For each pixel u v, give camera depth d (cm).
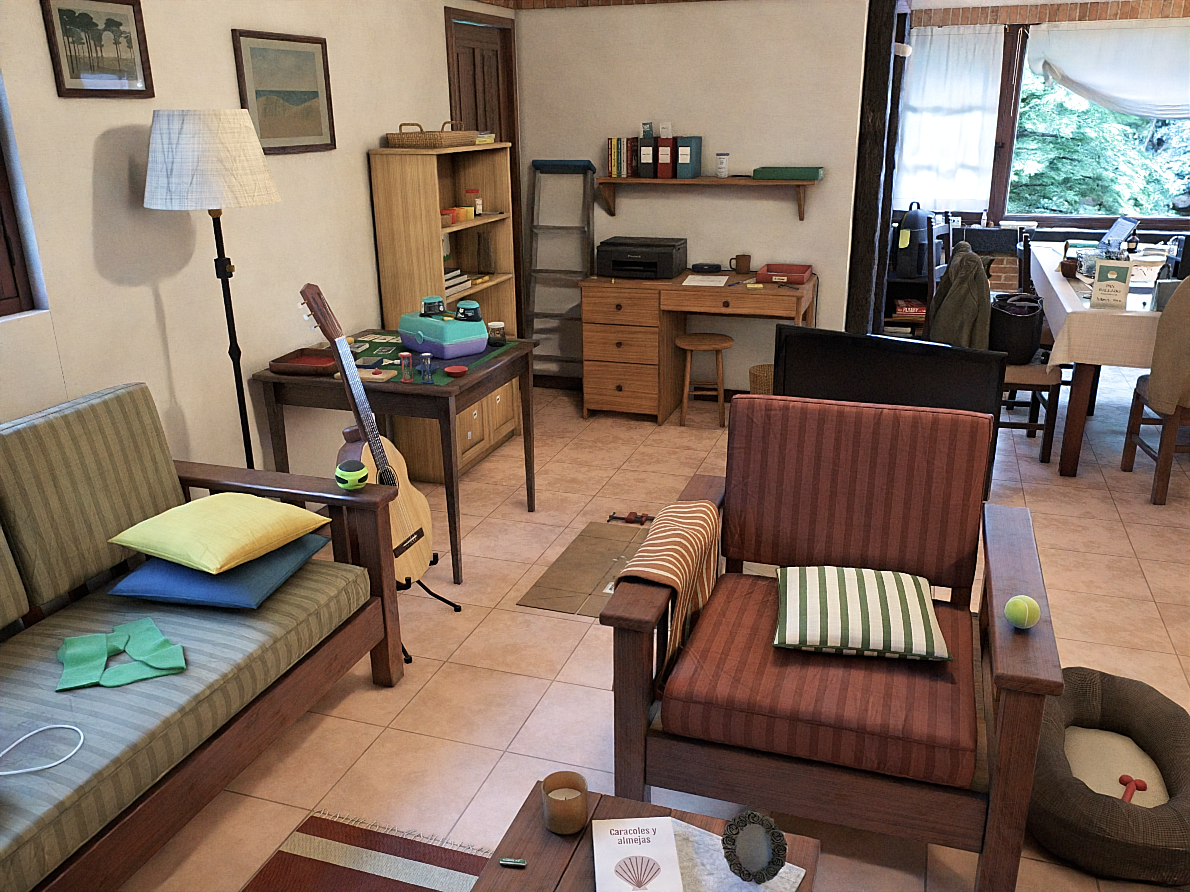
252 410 352.4
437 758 257.5
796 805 209.3
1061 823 214.9
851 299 536.4
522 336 580.0
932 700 205.2
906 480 242.0
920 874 217.3
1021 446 484.9
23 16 251.7
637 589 215.7
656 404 516.1
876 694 206.9
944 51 687.1
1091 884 214.1
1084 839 211.5
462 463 447.1
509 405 493.5
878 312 637.1
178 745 205.8
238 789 246.8
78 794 182.5
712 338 515.7
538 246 568.4
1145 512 406.0
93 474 254.4
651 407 517.6
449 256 478.3
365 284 414.9
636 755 217.2
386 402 336.3
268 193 284.6
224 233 329.9
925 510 241.8
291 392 347.6
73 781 183.9
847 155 500.0
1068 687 258.4
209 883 217.0
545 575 356.3
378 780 249.4
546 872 160.5
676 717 212.4
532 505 411.6
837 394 430.5
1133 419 441.9
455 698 283.5
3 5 246.2
